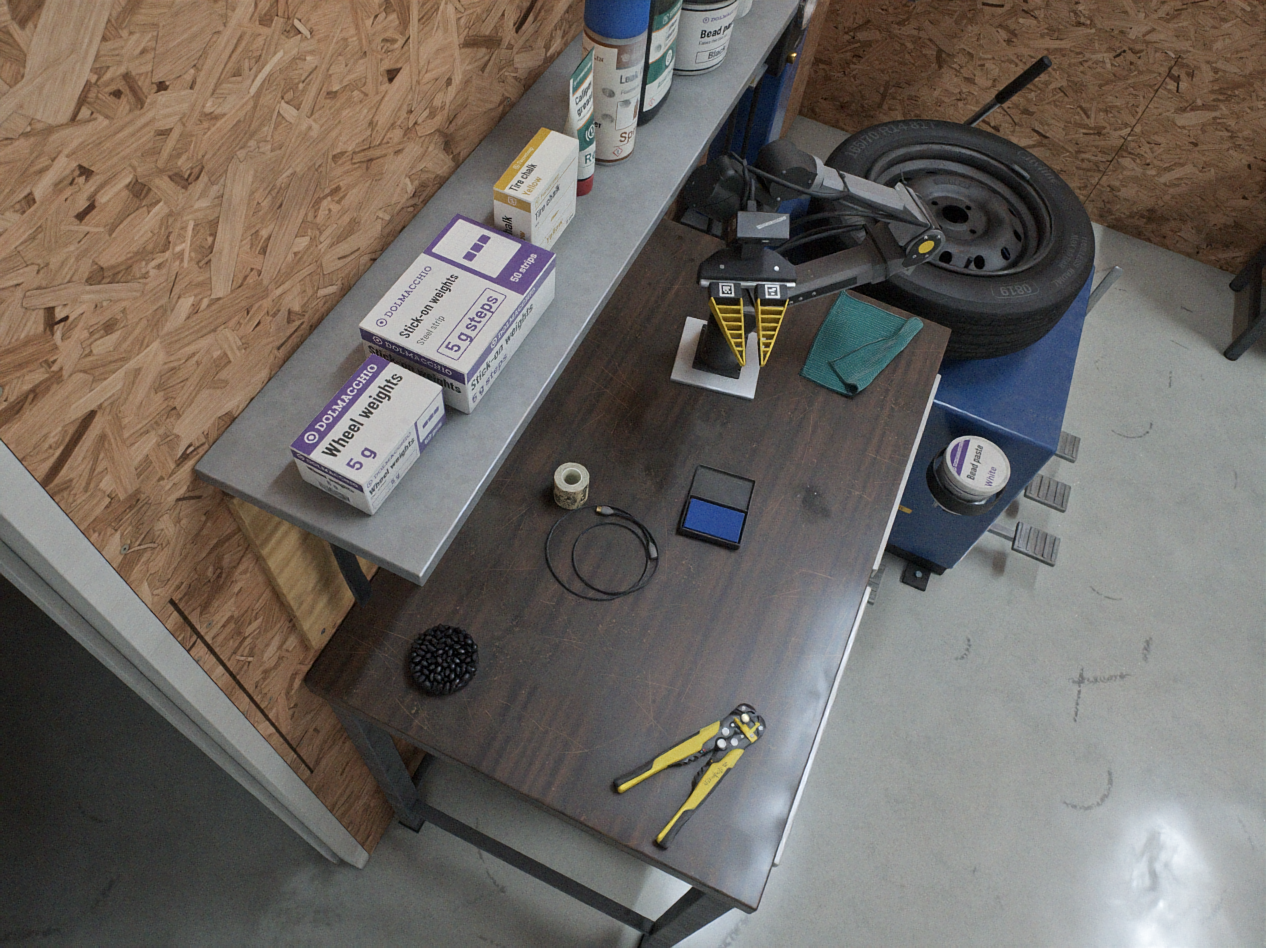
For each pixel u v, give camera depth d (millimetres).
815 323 1543
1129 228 3075
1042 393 1874
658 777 1109
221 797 1859
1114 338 2817
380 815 1770
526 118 1026
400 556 718
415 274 802
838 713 2079
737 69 1114
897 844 1931
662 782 1106
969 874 1910
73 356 580
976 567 2322
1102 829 1986
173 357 671
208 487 781
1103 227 3104
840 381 1476
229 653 935
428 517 739
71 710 1924
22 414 559
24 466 580
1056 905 1891
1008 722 2103
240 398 773
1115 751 2087
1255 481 2559
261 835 1827
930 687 2133
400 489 750
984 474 1773
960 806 1987
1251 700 2187
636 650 1196
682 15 1028
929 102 3040
